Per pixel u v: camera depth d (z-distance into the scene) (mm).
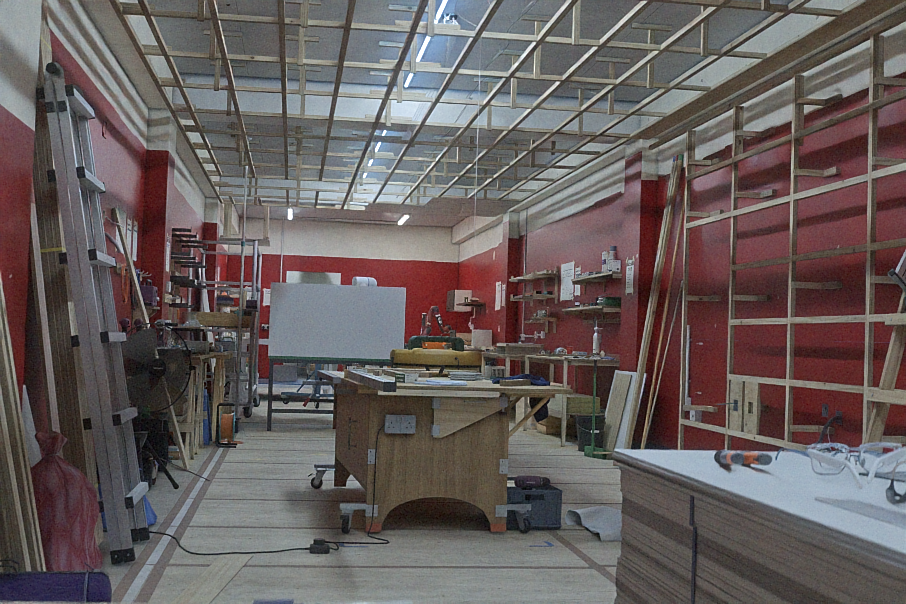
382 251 21170
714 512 1542
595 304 10844
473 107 9589
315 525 5571
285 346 10825
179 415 8193
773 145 6877
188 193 12836
